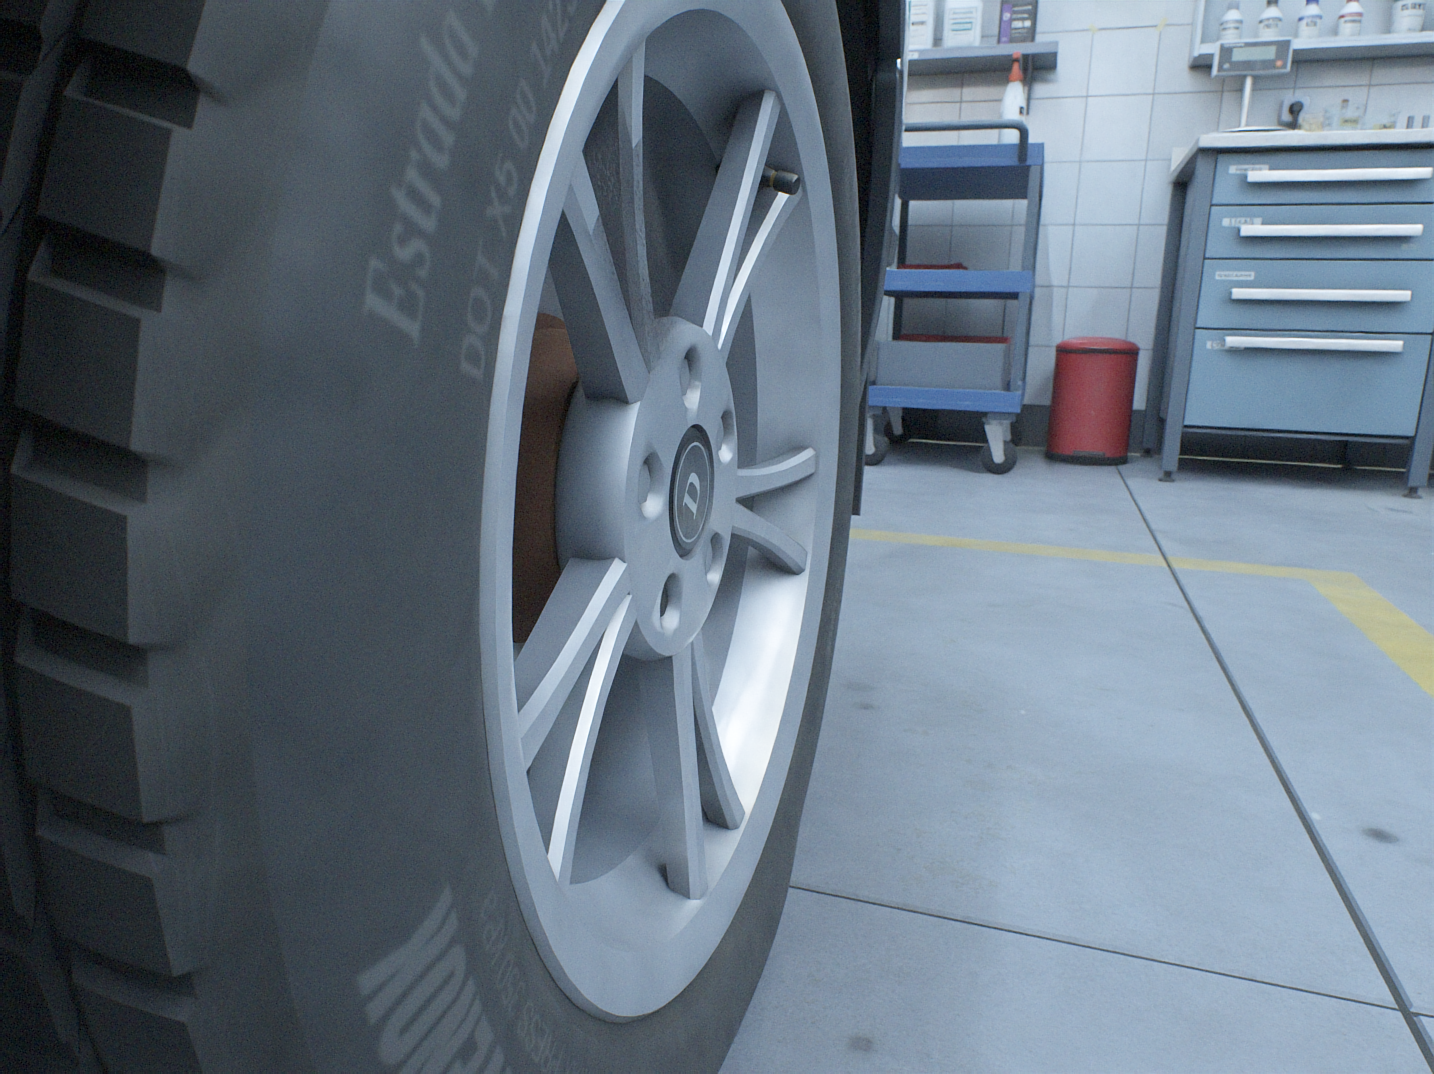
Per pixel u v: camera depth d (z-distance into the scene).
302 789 0.196
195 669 0.181
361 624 0.201
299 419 0.186
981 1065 0.538
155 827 0.184
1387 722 1.041
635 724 0.617
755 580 0.665
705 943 0.484
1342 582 1.642
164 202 0.171
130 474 0.174
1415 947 0.654
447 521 0.225
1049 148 3.264
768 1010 0.577
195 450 0.177
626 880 0.485
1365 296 2.476
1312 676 1.178
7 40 0.186
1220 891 0.714
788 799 0.624
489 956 0.263
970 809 0.827
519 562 0.437
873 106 0.728
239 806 0.190
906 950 0.636
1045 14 3.193
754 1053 0.543
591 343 0.385
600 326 0.373
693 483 0.481
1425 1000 0.602
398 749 0.215
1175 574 1.677
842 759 0.916
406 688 0.215
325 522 0.191
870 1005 0.584
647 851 0.517
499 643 0.262
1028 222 2.586
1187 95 3.113
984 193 3.103
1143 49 3.126
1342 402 2.565
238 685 0.185
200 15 0.175
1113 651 1.251
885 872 0.727
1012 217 3.341
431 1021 0.240
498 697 0.264
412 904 0.226
